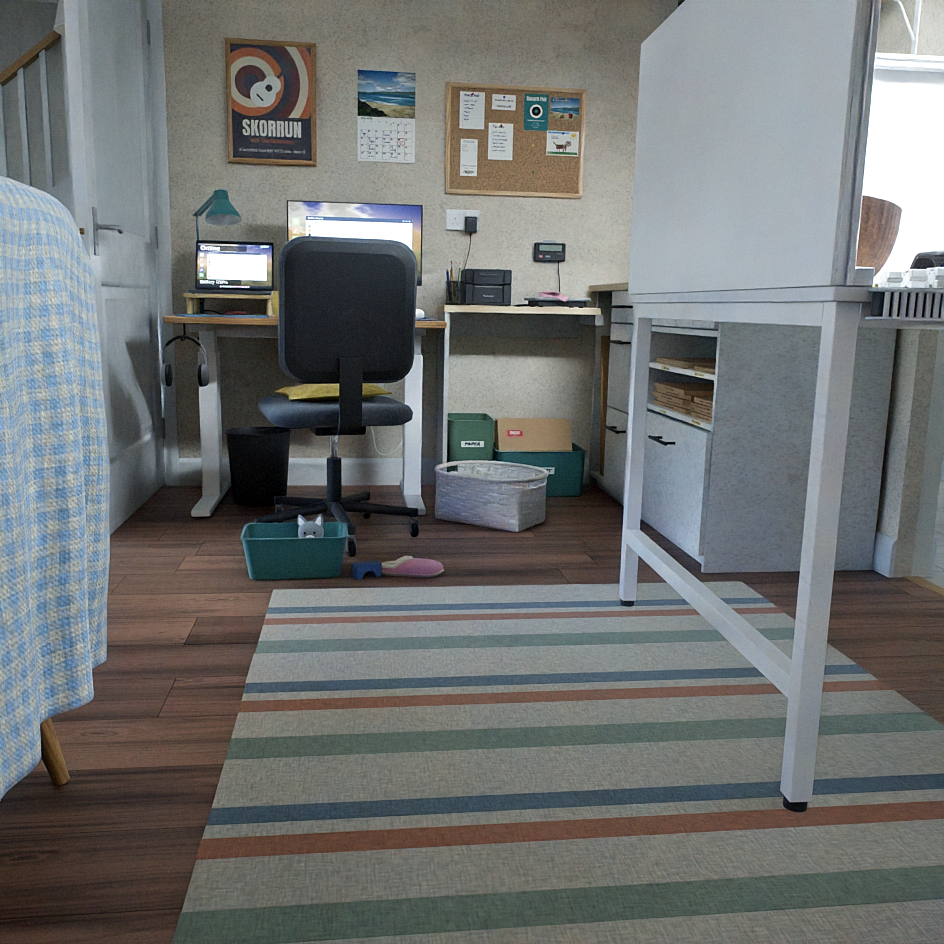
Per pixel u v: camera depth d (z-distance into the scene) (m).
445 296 3.936
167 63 3.631
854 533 2.825
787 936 1.161
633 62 3.858
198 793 1.474
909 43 2.694
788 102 1.425
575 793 1.493
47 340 1.169
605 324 4.008
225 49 3.624
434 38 3.740
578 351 4.053
